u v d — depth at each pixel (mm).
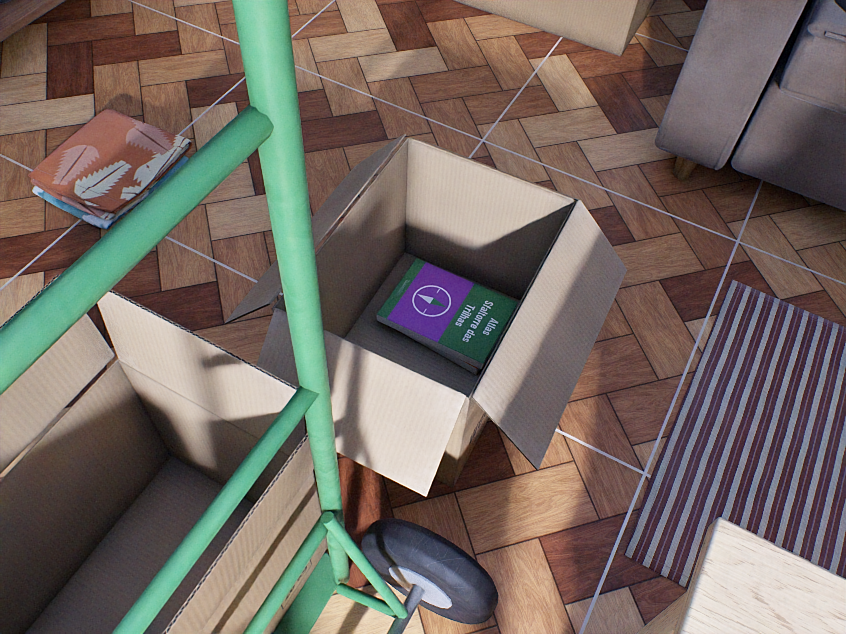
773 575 558
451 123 1680
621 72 1817
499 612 1060
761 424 1250
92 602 1037
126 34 1827
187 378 866
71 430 913
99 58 1767
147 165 1478
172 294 1367
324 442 673
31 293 1356
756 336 1357
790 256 1484
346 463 1185
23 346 283
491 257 1334
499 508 1151
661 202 1559
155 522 1107
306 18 1897
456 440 1033
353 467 1181
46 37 1807
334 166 1583
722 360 1323
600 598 1077
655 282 1430
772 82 1341
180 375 870
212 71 1755
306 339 530
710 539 575
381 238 1287
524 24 1920
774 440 1233
